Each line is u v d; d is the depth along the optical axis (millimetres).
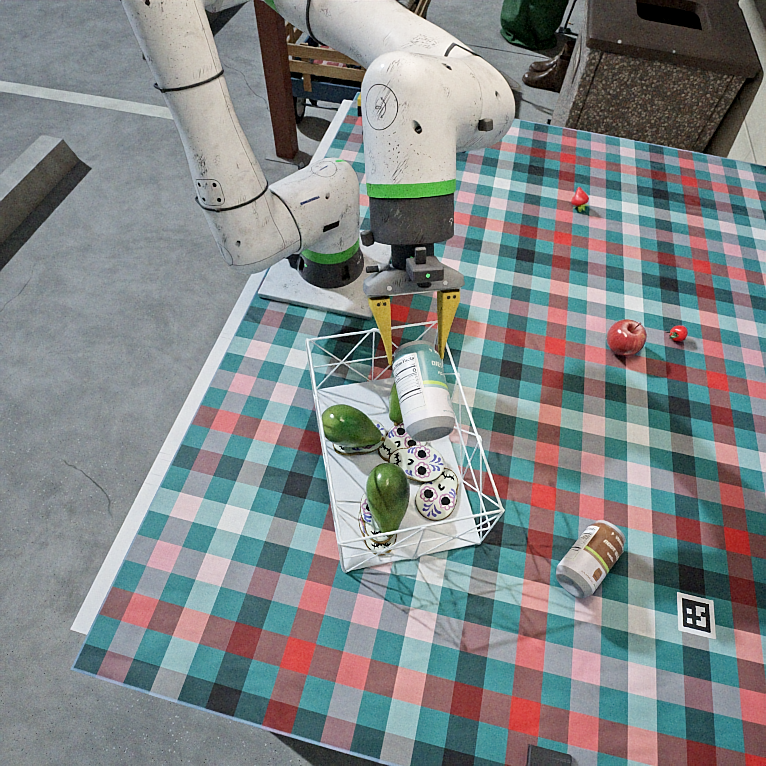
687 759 722
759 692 770
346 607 817
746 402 1053
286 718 733
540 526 899
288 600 819
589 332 1135
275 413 997
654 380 1073
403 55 507
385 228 581
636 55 1839
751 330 1157
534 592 840
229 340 1089
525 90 3052
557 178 1423
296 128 2750
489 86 588
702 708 757
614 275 1231
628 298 1194
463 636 801
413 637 797
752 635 814
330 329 1111
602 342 1121
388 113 522
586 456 974
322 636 793
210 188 838
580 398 1042
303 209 946
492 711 748
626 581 854
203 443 958
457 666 778
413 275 566
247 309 1132
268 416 993
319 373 1050
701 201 1398
